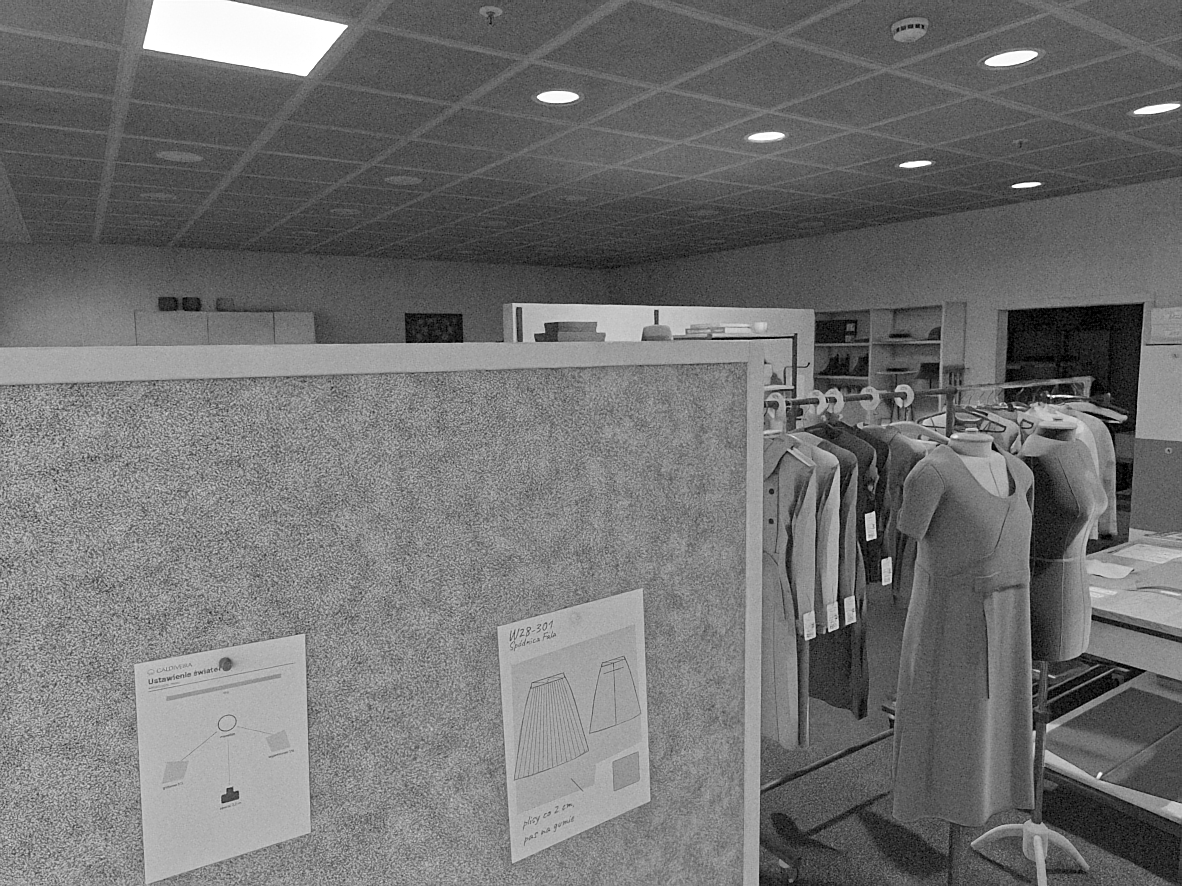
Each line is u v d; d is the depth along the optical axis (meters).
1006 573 2.124
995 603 2.122
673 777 1.071
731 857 1.148
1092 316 8.503
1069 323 8.331
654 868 1.066
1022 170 4.700
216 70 2.832
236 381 0.726
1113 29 2.588
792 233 7.182
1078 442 2.483
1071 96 3.291
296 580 0.771
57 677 0.669
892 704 4.006
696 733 1.088
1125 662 2.760
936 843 2.888
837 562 2.676
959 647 2.143
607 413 0.959
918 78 3.030
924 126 3.712
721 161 4.350
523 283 9.581
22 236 6.638
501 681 0.908
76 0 2.258
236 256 7.803
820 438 2.792
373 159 4.180
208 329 7.442
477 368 0.854
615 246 7.922
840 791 3.233
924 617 2.194
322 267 8.265
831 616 2.679
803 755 3.522
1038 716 2.610
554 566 0.935
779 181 4.905
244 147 3.895
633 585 1.004
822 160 4.366
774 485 2.681
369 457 0.801
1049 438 2.480
